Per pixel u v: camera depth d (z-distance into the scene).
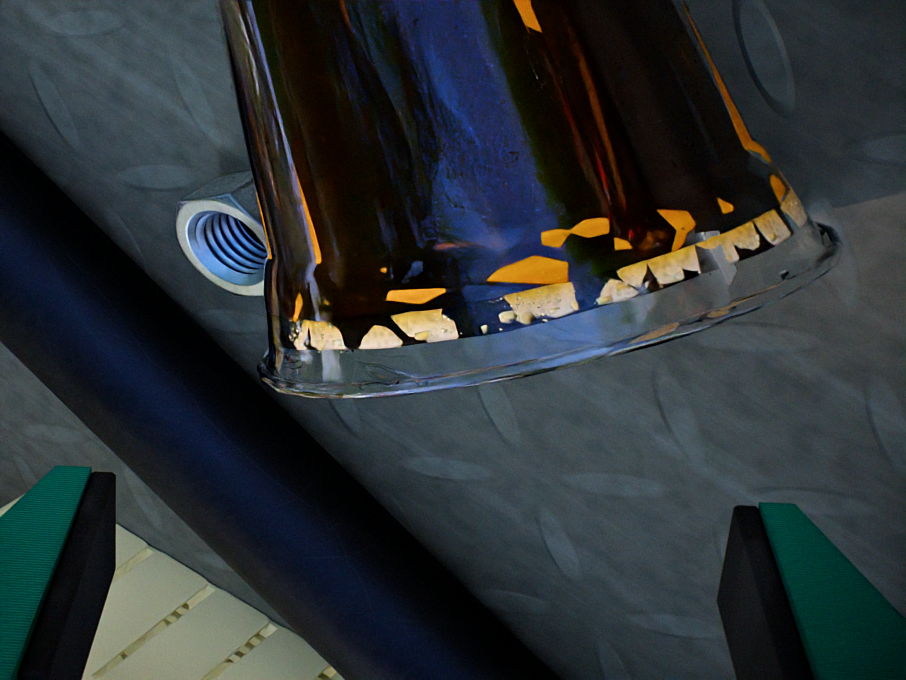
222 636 0.532
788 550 0.156
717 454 0.401
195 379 0.454
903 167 0.334
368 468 0.473
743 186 0.303
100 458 0.542
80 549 0.153
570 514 0.439
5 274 0.451
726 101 0.314
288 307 0.315
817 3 0.324
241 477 0.452
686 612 0.437
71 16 0.436
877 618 0.146
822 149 0.341
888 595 0.397
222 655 0.527
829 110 0.336
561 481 0.434
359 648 0.454
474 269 0.291
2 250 0.451
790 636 0.145
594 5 0.293
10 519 0.156
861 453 0.378
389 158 0.294
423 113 0.291
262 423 0.457
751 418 0.389
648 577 0.437
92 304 0.451
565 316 0.289
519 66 0.289
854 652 0.141
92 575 0.156
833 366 0.369
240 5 0.306
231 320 0.469
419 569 0.459
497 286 0.290
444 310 0.293
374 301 0.298
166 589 0.541
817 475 0.388
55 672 0.140
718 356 0.385
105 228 0.476
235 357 0.477
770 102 0.342
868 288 0.353
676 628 0.442
